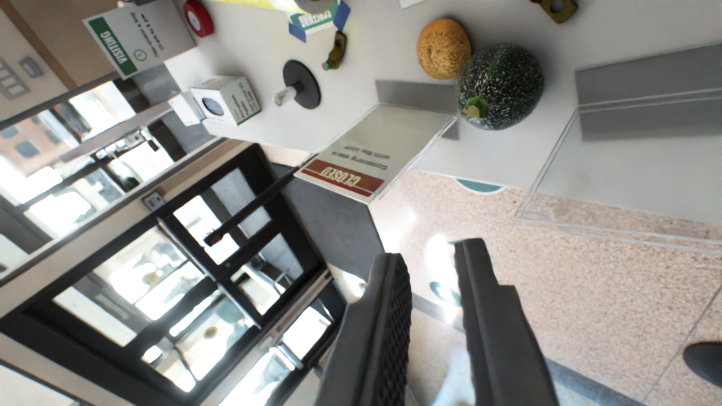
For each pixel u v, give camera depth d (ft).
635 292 4.245
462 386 11.534
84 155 4.531
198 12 2.330
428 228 6.518
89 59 6.340
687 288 3.727
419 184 5.812
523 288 5.749
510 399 0.189
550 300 5.475
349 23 1.590
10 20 5.437
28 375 6.731
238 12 2.125
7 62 5.525
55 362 6.976
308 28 1.795
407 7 1.340
